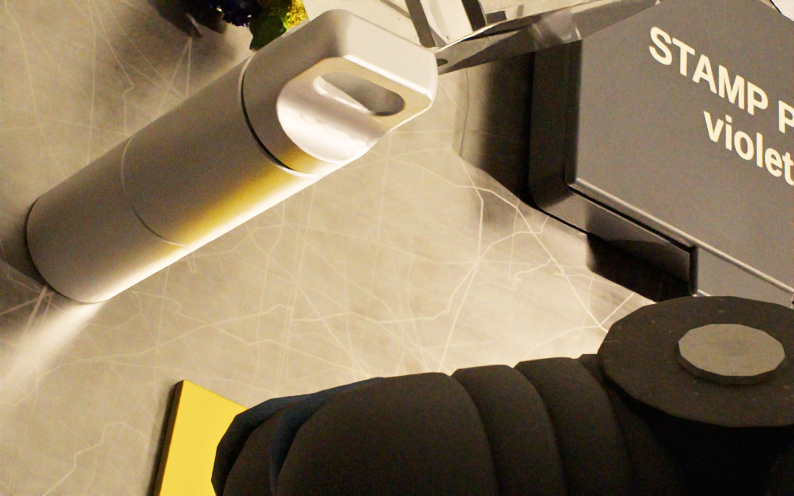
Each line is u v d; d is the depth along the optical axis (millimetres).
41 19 330
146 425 317
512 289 383
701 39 422
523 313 383
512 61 405
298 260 350
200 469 319
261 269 343
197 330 330
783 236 419
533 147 396
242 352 335
